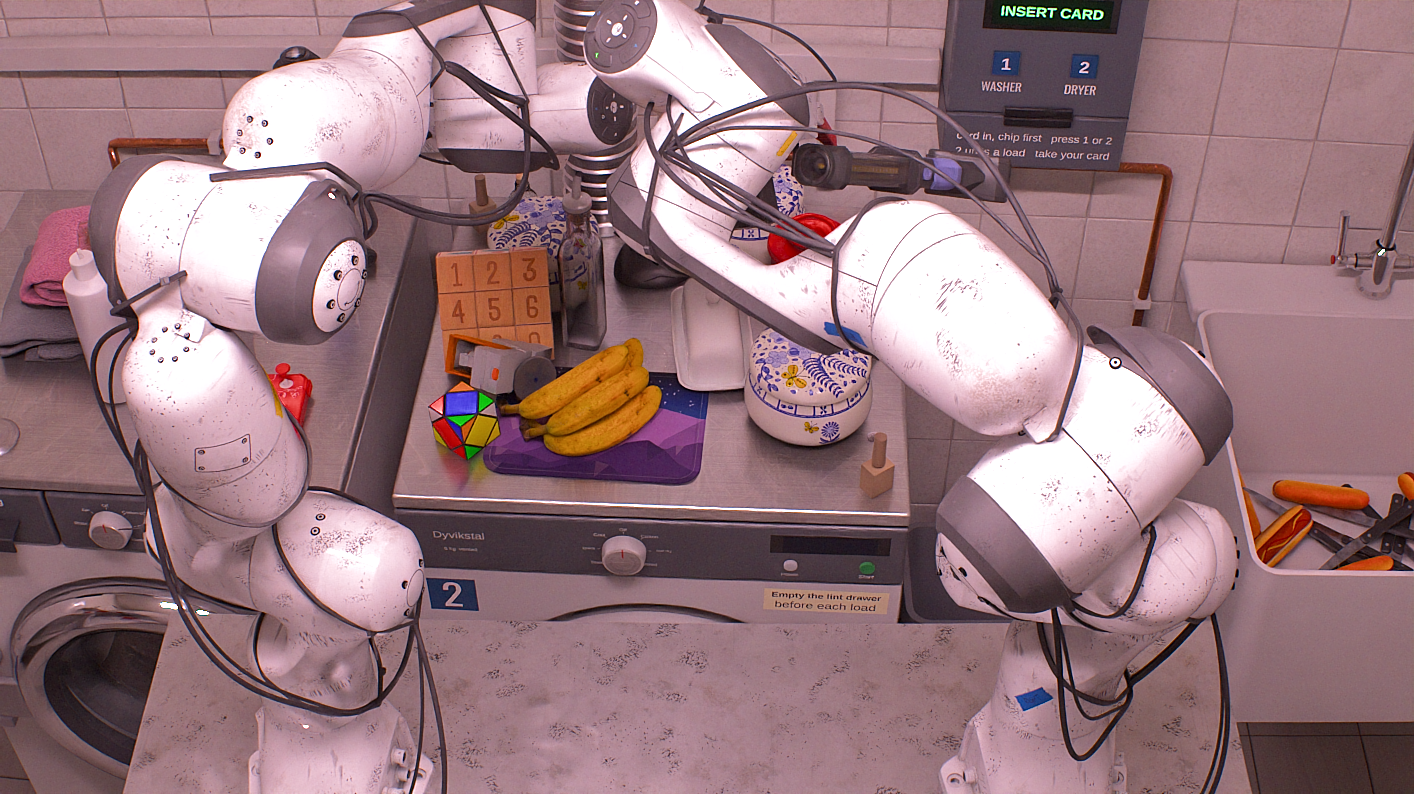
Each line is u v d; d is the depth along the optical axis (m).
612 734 1.718
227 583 1.416
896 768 1.686
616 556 2.007
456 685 1.761
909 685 1.762
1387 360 2.437
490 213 1.383
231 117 1.247
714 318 2.124
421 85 1.373
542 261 2.108
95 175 2.487
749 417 2.088
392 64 1.349
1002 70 2.169
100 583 2.152
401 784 1.657
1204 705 1.737
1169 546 1.154
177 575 1.442
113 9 2.290
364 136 1.282
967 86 2.193
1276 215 2.436
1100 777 1.567
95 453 2.039
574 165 2.272
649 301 2.244
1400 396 2.478
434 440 2.059
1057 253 2.505
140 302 1.231
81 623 2.122
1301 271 2.463
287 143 1.233
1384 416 2.504
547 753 1.700
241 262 1.180
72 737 2.309
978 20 2.126
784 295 1.206
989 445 2.777
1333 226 2.443
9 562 2.122
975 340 1.083
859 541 2.000
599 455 2.038
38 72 2.365
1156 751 1.696
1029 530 1.097
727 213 1.205
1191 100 2.312
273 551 1.401
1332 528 2.505
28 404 2.101
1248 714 2.267
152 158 1.241
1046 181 2.418
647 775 1.681
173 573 1.329
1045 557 1.100
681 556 2.033
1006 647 1.536
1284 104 2.307
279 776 1.565
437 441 2.057
